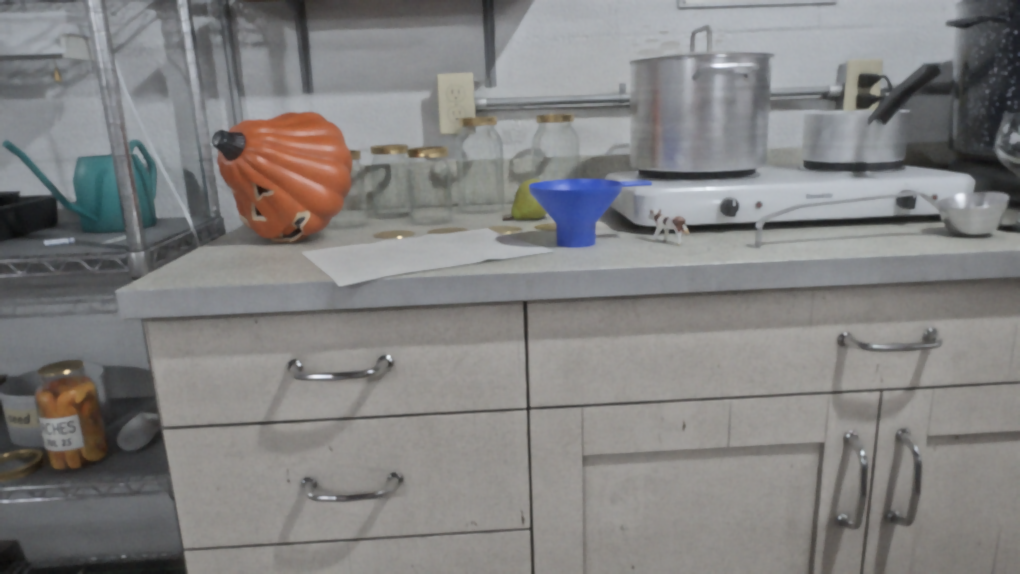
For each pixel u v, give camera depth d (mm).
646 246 955
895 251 872
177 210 1411
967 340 917
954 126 1207
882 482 966
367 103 1375
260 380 884
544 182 1017
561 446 928
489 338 884
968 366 927
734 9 1364
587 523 969
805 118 1159
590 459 944
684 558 991
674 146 1059
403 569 964
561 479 940
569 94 1391
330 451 913
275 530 939
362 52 1351
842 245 917
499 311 876
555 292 846
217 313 832
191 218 1360
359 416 903
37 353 1471
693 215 1021
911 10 1381
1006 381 936
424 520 946
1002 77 1086
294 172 1007
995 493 989
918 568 1015
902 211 1035
